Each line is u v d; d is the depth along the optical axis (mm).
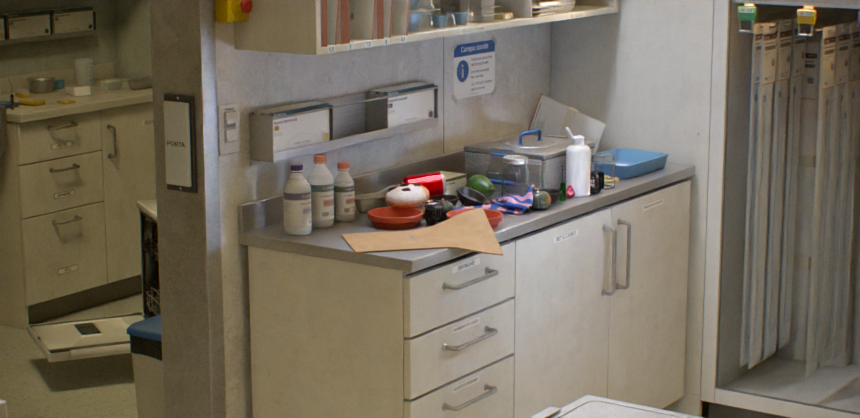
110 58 7572
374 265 3999
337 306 4096
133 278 7176
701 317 5331
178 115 4084
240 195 4232
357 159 4642
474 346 4240
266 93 4271
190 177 4104
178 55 4076
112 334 6003
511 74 5292
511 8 4869
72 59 7372
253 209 4258
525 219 4399
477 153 4786
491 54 5173
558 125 5356
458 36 5004
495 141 4888
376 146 4712
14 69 7092
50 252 6648
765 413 5332
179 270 4204
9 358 6216
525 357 4472
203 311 4180
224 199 4181
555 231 4530
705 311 5314
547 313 4546
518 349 4434
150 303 6291
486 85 5170
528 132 4827
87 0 7406
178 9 4049
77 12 7267
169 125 4108
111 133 6861
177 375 4276
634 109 5339
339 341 4112
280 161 4353
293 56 4346
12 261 6585
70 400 5714
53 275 6677
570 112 5324
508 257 4332
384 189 4603
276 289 4204
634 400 5081
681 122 5249
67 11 7216
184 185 4115
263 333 4257
